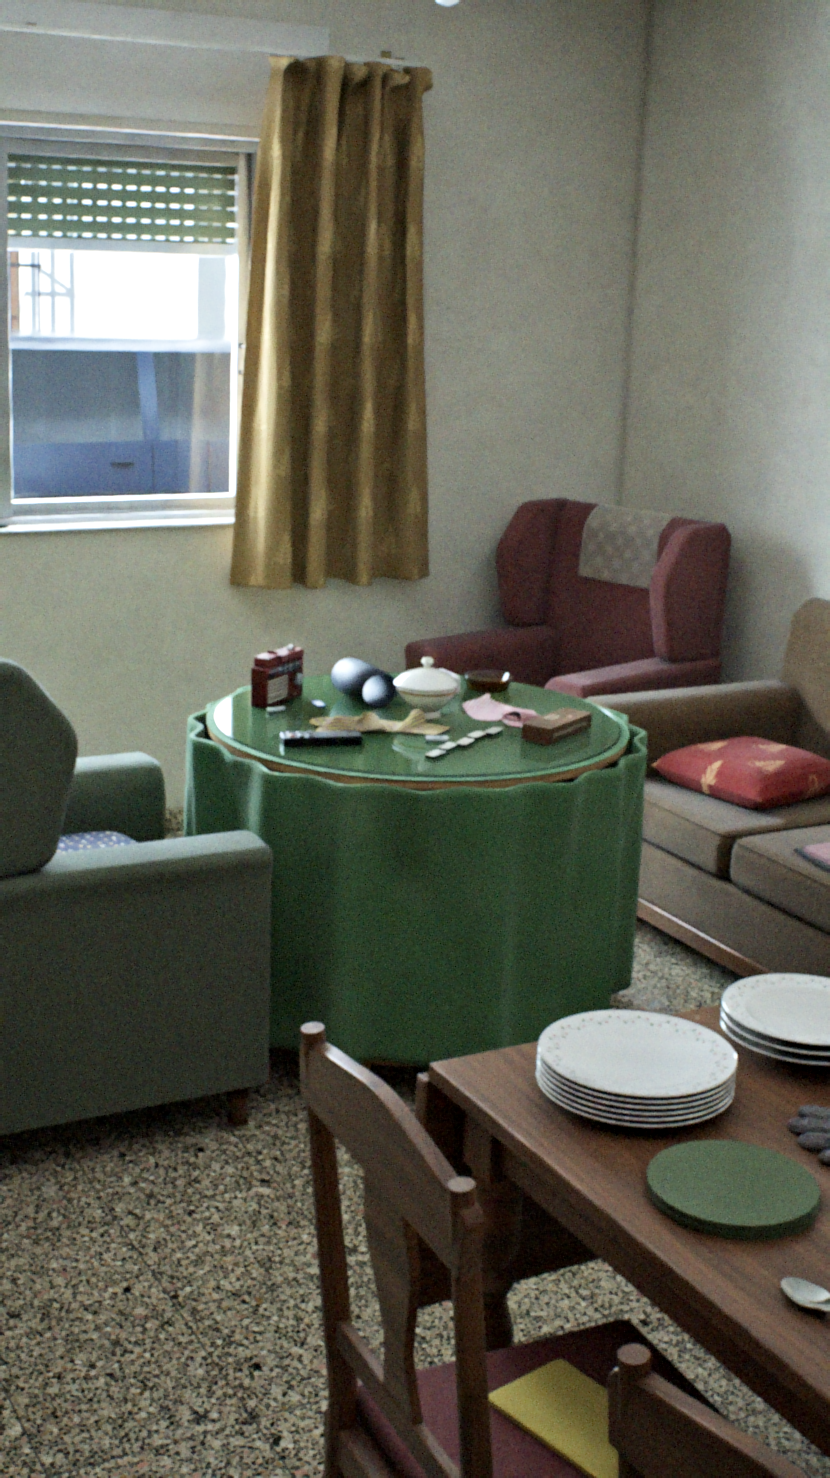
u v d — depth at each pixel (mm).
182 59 4895
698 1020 2385
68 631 5163
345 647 5616
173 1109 3690
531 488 5799
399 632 5697
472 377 5591
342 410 5342
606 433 5885
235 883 3433
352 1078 1778
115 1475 2560
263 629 5463
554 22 5416
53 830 3235
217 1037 3501
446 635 5784
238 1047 3530
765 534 5312
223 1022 3499
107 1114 3656
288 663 4057
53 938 3278
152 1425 2677
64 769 3216
